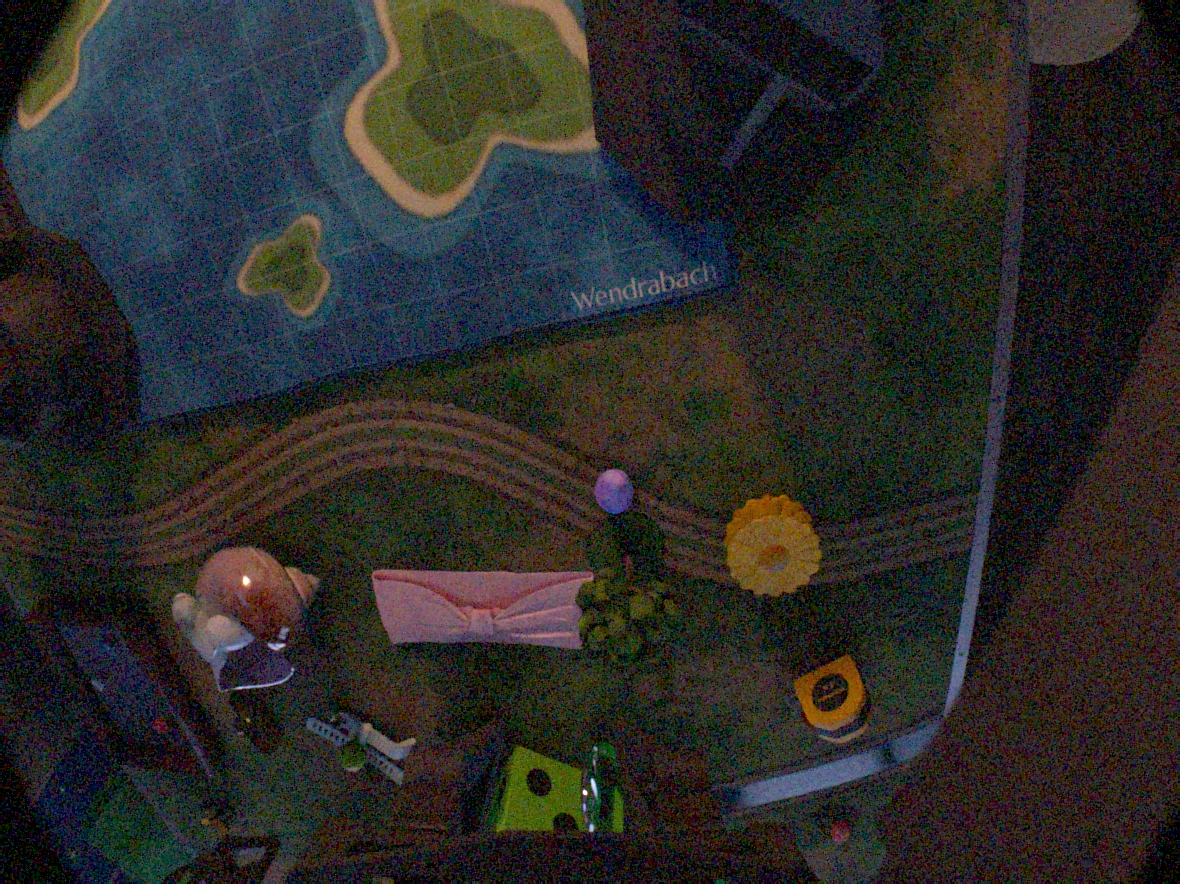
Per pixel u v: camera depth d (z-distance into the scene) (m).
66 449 0.559
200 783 0.794
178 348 0.503
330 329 0.490
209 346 0.501
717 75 0.327
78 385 0.486
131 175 0.440
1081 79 1.116
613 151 0.414
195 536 0.596
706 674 0.639
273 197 0.446
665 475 0.538
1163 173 1.173
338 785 0.764
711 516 0.554
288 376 0.509
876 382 0.491
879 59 0.249
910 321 0.468
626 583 0.471
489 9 0.388
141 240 0.463
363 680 0.671
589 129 0.419
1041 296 1.322
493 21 0.391
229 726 0.728
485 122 0.419
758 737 0.679
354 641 0.645
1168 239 1.236
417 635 0.624
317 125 0.423
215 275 0.474
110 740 0.727
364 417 0.527
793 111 0.333
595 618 0.475
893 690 0.640
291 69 0.406
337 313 0.485
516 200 0.442
